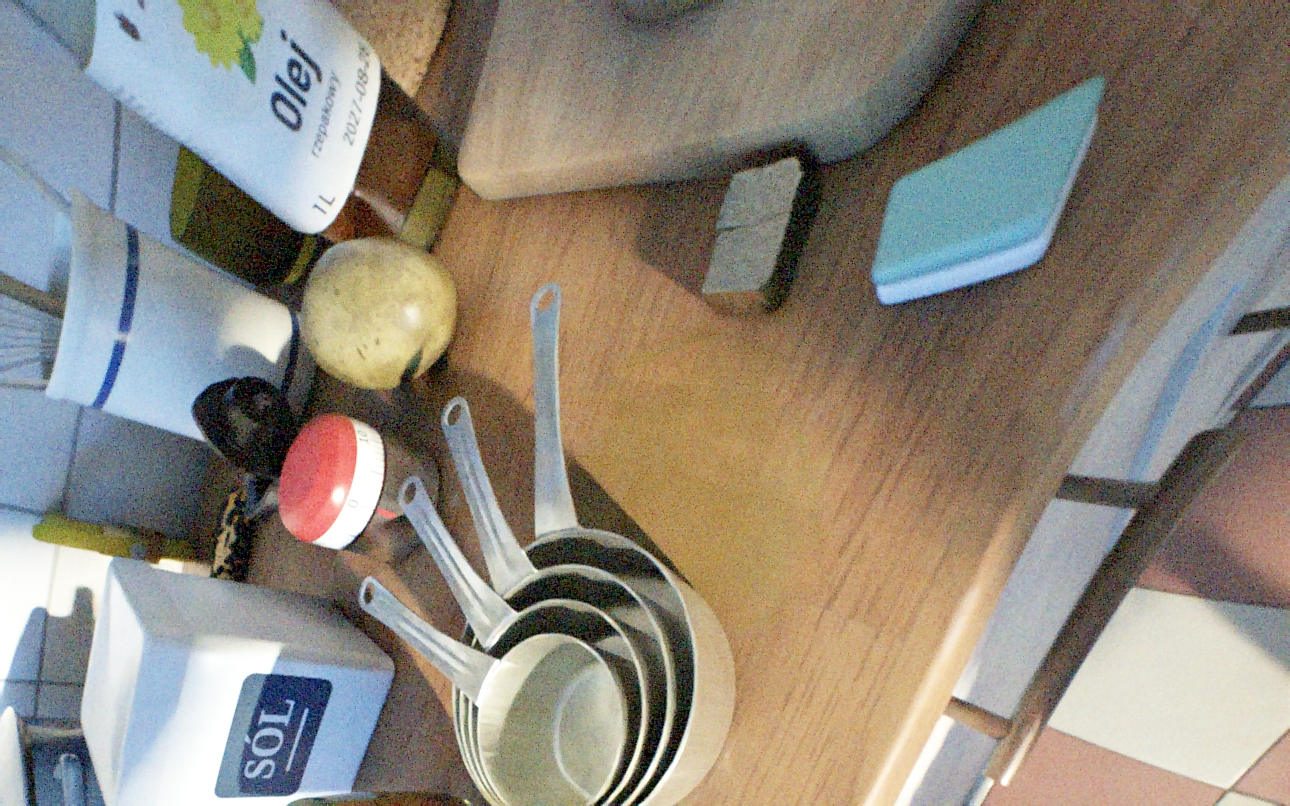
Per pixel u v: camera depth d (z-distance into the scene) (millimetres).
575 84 226
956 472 155
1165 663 703
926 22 148
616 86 212
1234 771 668
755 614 197
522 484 268
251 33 230
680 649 186
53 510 472
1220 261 235
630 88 208
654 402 222
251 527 452
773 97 172
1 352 412
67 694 553
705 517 209
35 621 507
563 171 235
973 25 156
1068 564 461
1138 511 204
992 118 151
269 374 378
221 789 295
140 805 270
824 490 181
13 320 331
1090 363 136
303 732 308
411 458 292
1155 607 710
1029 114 135
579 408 247
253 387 317
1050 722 781
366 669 312
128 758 254
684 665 185
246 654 267
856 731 175
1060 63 144
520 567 212
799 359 184
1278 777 650
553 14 235
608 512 237
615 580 192
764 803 195
